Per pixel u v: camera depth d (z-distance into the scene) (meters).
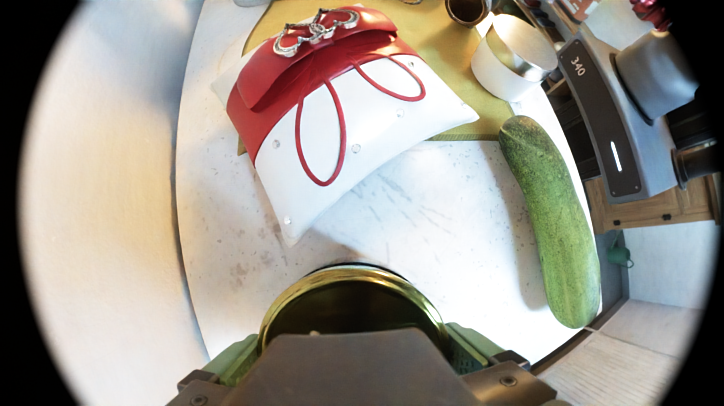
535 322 0.133
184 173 0.140
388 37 0.102
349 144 0.098
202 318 0.124
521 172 0.127
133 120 0.110
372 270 0.082
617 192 0.213
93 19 0.051
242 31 0.164
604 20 0.650
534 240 0.143
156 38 0.125
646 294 0.754
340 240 0.138
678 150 0.182
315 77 0.090
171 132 0.159
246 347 0.072
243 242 0.135
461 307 0.134
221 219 0.136
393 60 0.098
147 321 0.093
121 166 0.098
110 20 0.067
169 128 0.156
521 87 0.134
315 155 0.097
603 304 0.948
